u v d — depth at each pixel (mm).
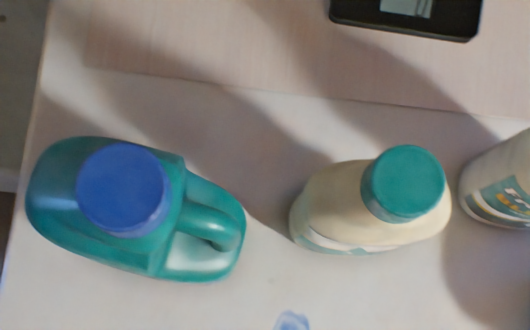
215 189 643
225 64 787
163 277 624
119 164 480
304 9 800
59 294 746
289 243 760
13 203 1746
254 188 769
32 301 745
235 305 748
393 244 603
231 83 784
